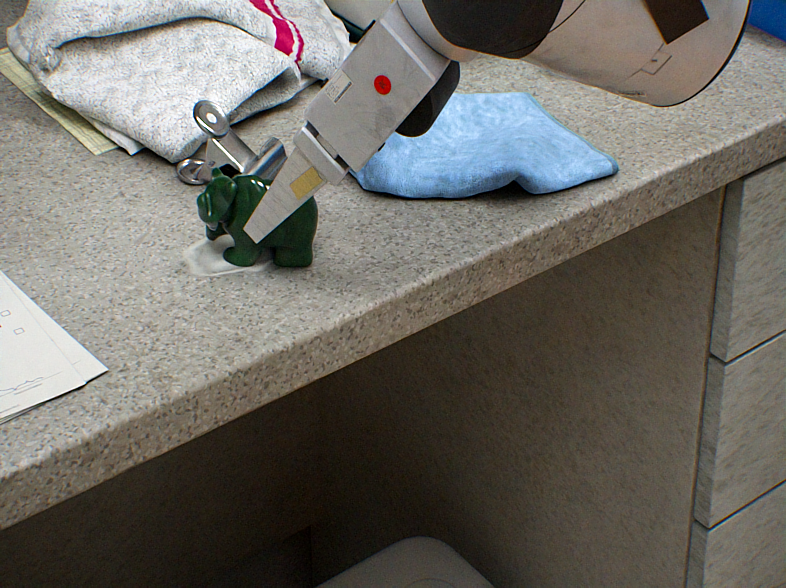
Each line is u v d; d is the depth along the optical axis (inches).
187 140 43.07
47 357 36.09
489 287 40.25
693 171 43.80
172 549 68.00
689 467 50.91
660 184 43.10
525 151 42.09
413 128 35.73
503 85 47.28
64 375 35.51
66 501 63.47
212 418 35.97
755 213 46.49
